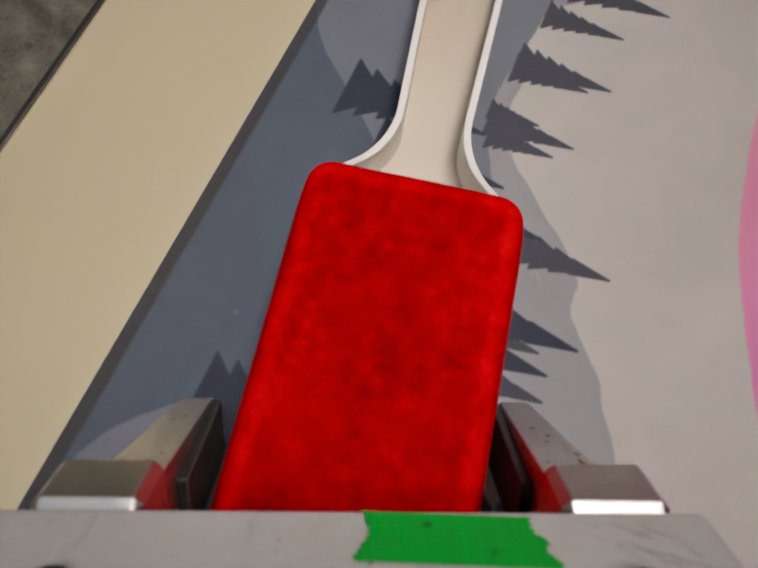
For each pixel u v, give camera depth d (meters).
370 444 0.117
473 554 0.073
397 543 0.074
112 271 0.169
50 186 0.177
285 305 0.125
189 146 0.184
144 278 0.168
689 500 0.149
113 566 0.070
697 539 0.077
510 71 0.194
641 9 0.205
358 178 0.134
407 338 0.123
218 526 0.077
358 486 0.114
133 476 0.093
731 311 0.167
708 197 0.180
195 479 0.113
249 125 0.183
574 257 0.171
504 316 0.127
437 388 0.120
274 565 0.071
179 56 0.196
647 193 0.179
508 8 0.203
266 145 0.181
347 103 0.187
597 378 0.159
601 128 0.187
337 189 0.134
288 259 0.129
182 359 0.157
